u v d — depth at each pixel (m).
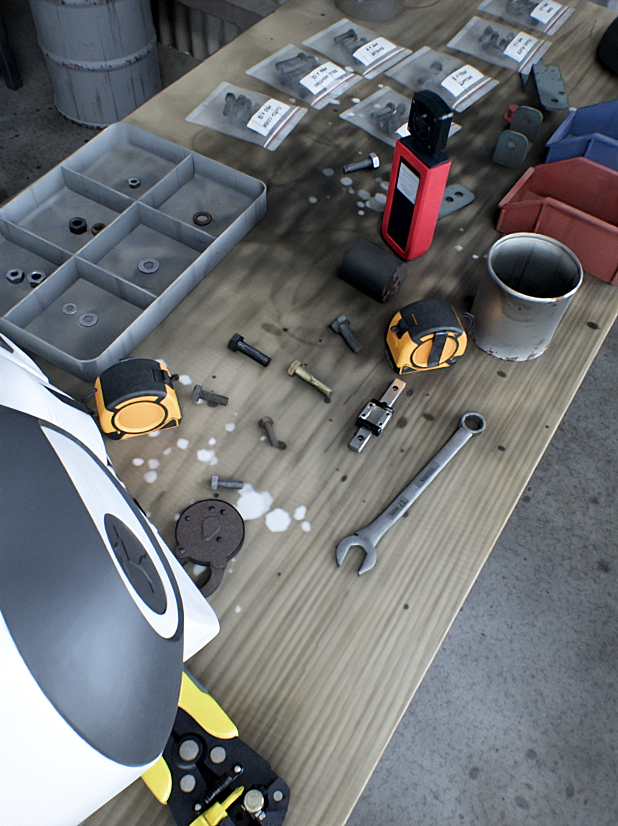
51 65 2.227
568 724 1.392
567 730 1.386
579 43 1.177
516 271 0.804
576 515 1.649
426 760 1.342
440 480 0.701
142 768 0.179
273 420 0.729
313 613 0.620
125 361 0.673
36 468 0.180
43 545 0.167
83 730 0.159
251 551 0.649
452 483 0.700
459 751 1.354
